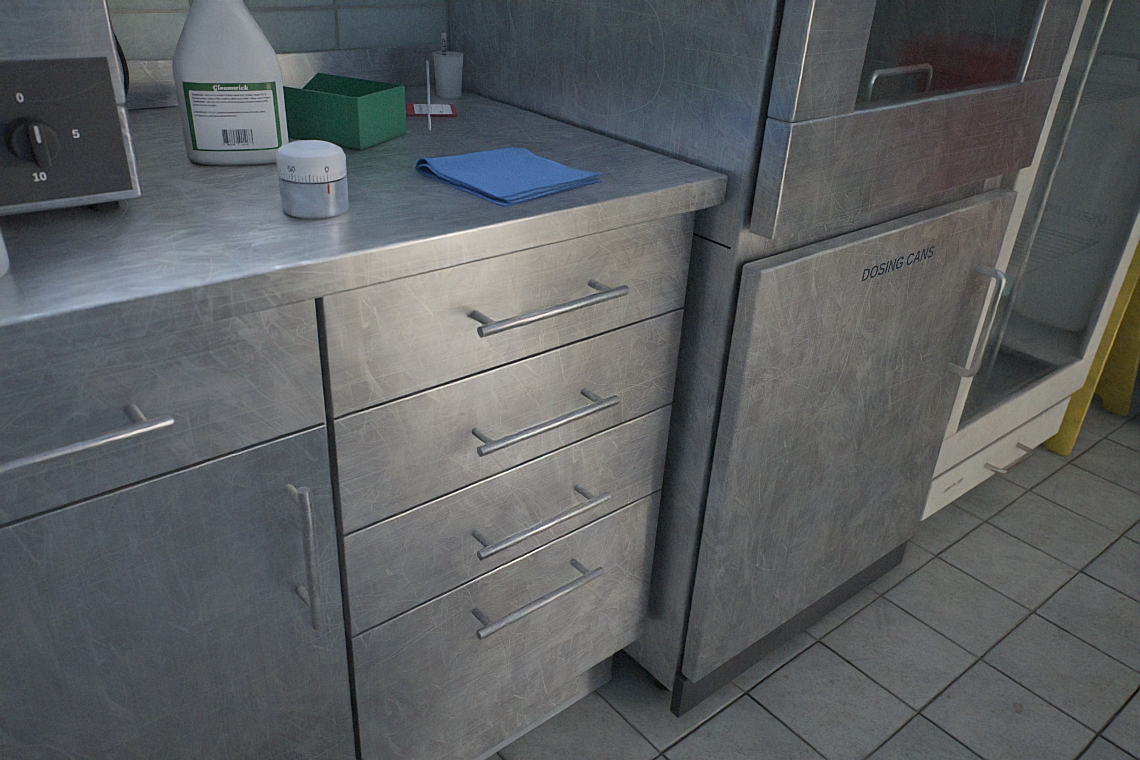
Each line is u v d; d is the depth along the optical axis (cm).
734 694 152.3
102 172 79.1
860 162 110.0
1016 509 204.6
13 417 67.9
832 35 96.7
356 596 98.2
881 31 149.3
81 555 75.8
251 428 81.3
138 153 99.5
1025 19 128.8
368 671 104.2
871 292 126.4
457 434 98.2
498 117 125.3
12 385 67.0
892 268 127.4
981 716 151.3
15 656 75.7
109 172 79.4
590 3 116.0
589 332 105.4
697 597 133.4
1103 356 218.5
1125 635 170.5
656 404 119.7
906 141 114.9
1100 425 240.8
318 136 107.3
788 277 111.3
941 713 151.4
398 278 80.7
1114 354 238.4
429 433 95.4
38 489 71.3
